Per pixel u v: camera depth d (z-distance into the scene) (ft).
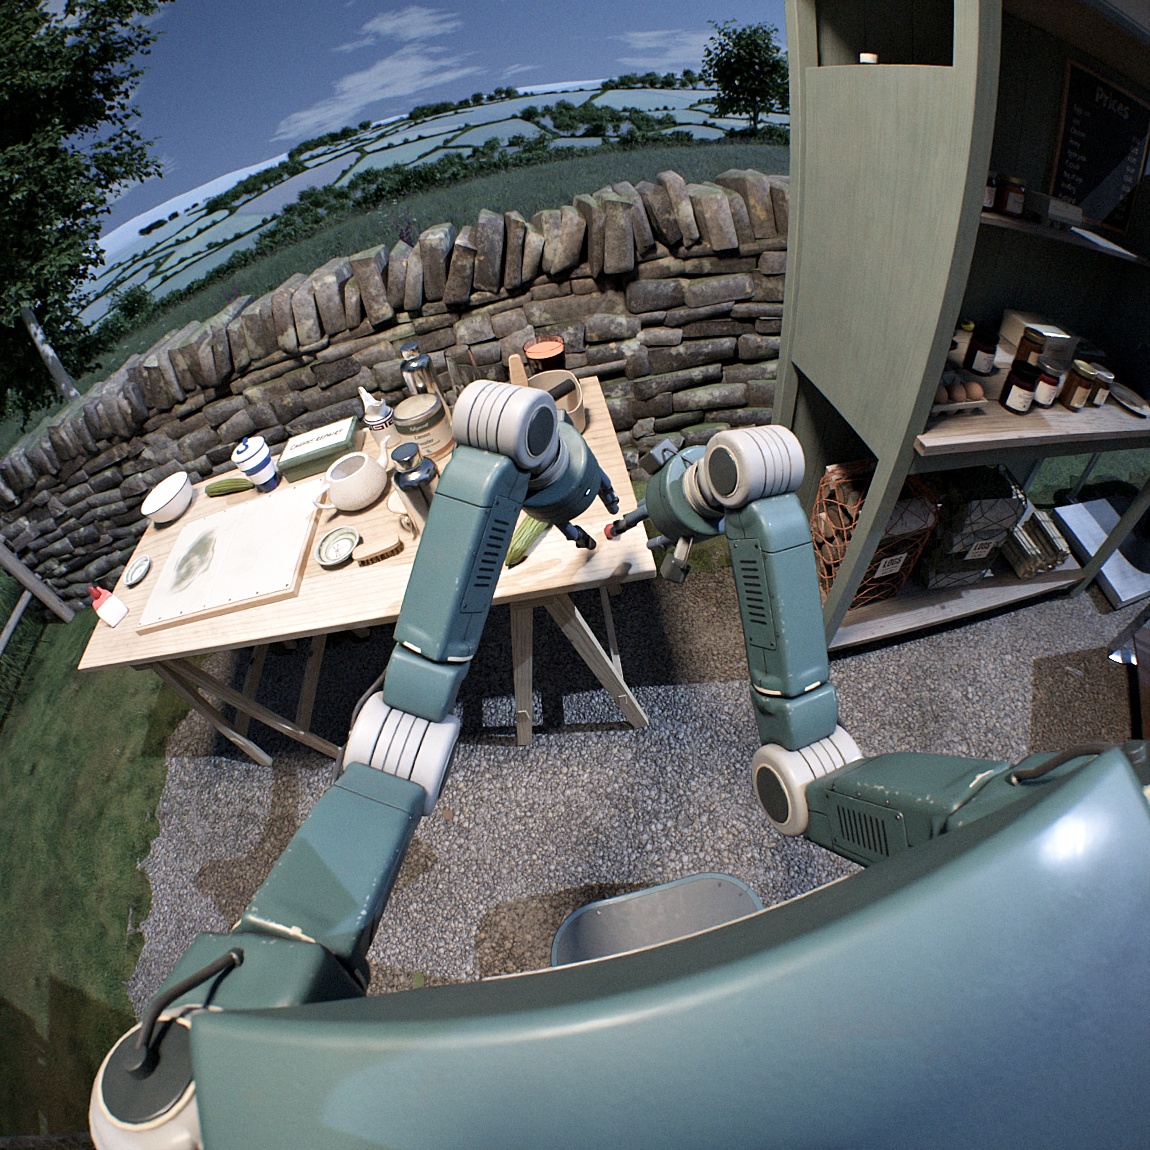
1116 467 5.299
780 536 1.286
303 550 2.866
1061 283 2.713
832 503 4.933
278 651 5.767
